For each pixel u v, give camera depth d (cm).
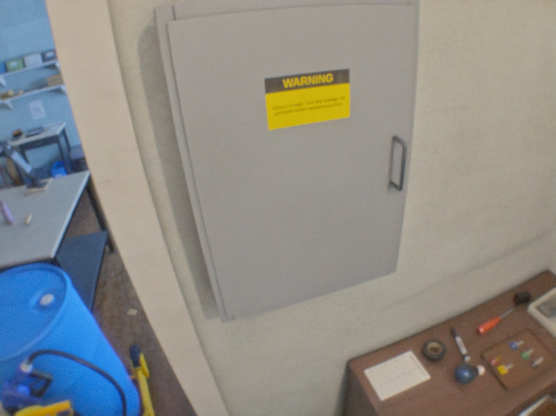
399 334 100.7
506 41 63.2
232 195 49.9
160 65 47.6
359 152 53.0
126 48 45.0
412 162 70.1
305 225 56.4
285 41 41.9
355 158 53.3
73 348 108.6
